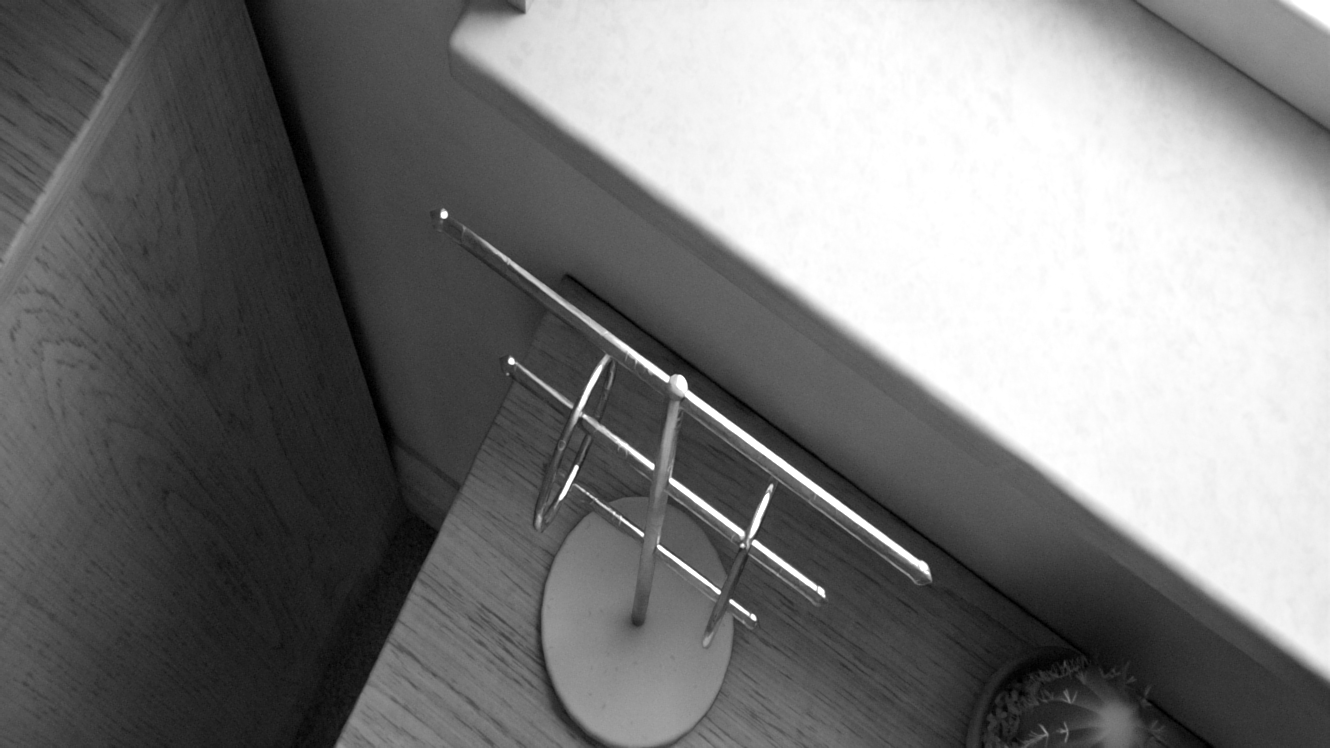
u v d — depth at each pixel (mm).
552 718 835
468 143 846
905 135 692
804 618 859
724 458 879
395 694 833
